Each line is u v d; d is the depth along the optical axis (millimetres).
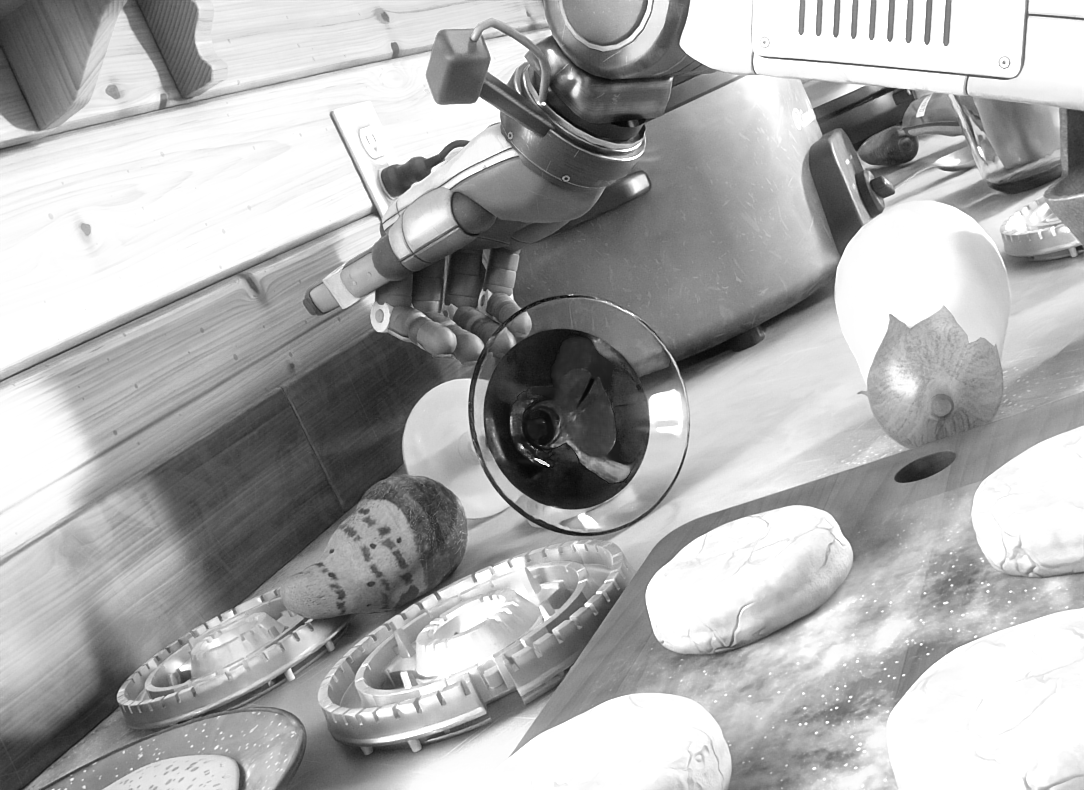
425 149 1276
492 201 587
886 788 264
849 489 449
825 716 306
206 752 501
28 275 770
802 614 363
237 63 1043
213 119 989
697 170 806
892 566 371
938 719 247
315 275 1038
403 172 1160
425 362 1098
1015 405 509
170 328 867
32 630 659
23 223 780
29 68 780
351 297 638
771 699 328
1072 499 314
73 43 764
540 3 1702
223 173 977
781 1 473
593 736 314
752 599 360
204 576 785
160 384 840
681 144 803
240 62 1047
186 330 880
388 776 443
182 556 775
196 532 792
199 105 981
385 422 1015
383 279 624
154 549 757
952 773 226
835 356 722
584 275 833
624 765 293
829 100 1691
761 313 828
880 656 322
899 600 347
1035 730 226
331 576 606
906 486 426
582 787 291
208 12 947
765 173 821
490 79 516
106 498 738
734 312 820
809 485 473
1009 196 933
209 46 958
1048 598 308
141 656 718
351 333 1054
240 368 917
